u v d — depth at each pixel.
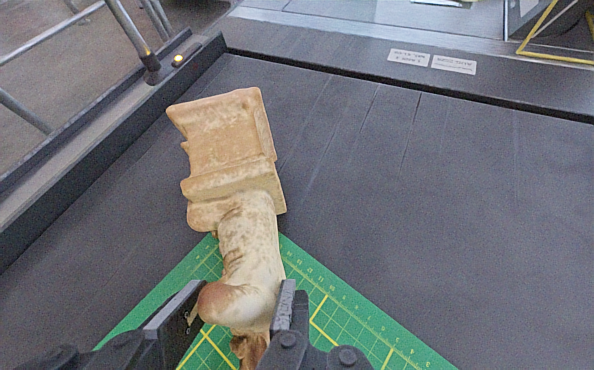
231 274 0.121
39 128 1.385
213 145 0.142
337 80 0.290
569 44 0.298
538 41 0.305
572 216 0.184
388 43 0.326
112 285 0.179
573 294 0.157
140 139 0.259
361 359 0.068
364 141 0.237
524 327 0.149
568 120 0.235
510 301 0.157
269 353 0.071
